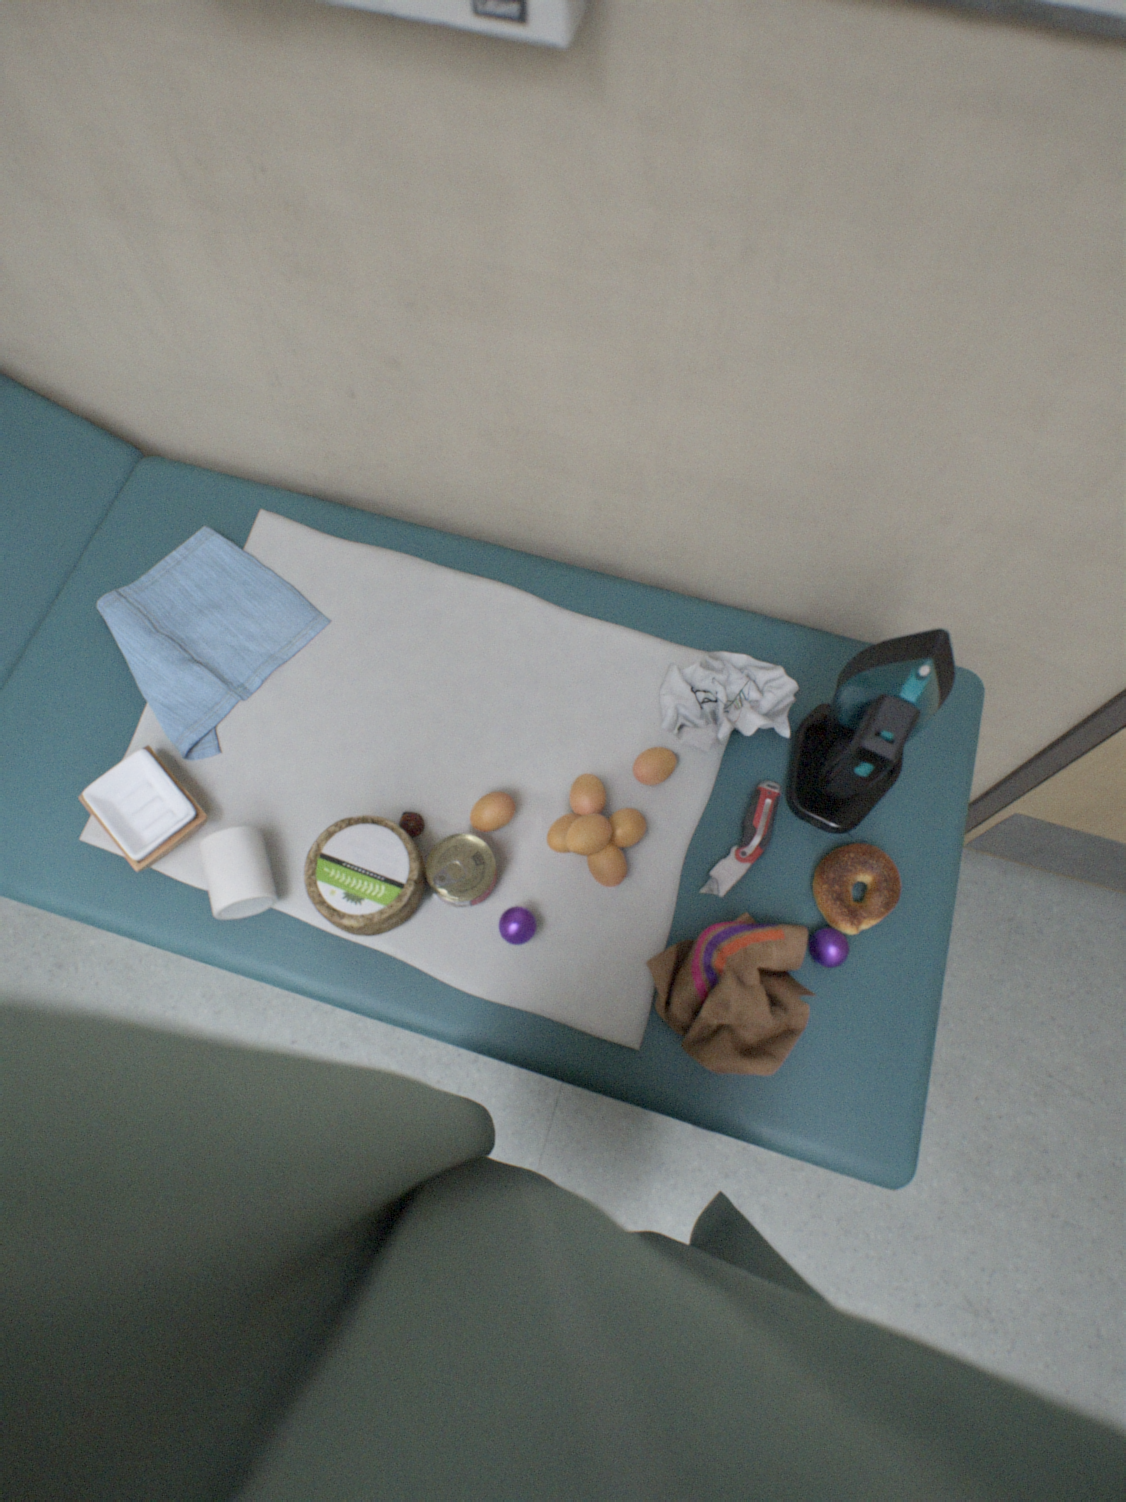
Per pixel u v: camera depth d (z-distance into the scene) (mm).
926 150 658
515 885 1036
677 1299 246
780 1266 814
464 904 1003
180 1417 270
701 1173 1542
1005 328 764
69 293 1088
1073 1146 1557
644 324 873
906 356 818
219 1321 284
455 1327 413
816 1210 1520
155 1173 194
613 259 819
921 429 886
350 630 1162
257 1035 1628
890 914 1025
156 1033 247
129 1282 186
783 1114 947
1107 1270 1487
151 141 855
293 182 848
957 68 606
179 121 826
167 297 1042
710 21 625
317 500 1246
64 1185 161
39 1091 166
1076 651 1122
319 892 962
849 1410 145
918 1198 1527
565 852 1025
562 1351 306
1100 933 1694
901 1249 1499
